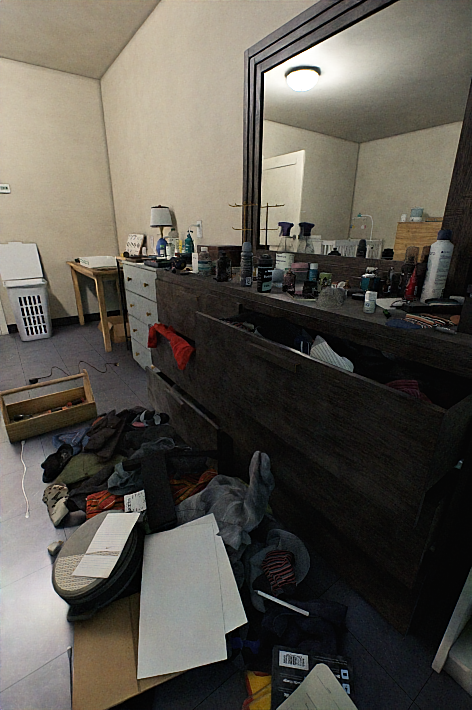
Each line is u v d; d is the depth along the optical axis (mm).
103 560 953
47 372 2609
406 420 578
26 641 901
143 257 2460
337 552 1051
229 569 968
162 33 2246
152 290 2068
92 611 927
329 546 1077
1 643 895
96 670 801
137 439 1632
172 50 2190
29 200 3327
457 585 1050
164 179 2657
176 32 2111
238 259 1912
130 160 3142
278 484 1245
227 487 1243
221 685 817
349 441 696
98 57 2915
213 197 2154
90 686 772
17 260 3363
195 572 968
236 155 1884
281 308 1101
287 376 816
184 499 1206
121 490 1261
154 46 2365
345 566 1033
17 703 779
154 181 2813
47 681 820
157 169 2722
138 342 2525
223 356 1050
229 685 817
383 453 632
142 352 2490
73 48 2763
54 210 3478
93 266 3010
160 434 1673
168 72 2285
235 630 899
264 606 952
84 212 3648
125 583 952
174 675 793
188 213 2458
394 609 905
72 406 2072
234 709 774
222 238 2167
